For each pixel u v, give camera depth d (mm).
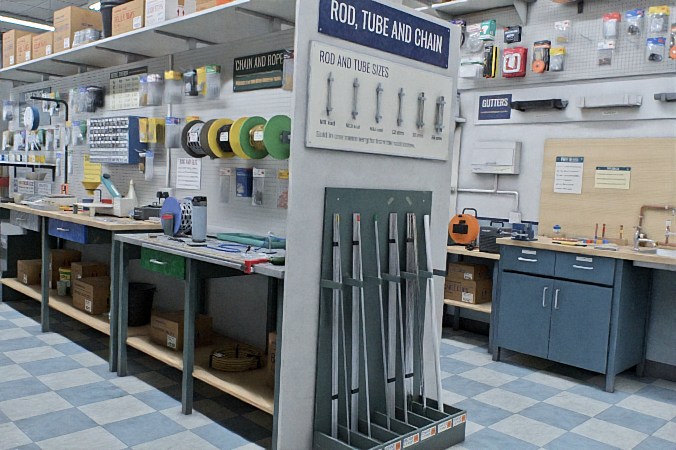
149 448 2714
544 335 4063
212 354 3201
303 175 2475
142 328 3912
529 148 4776
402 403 3059
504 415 3321
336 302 2614
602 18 4338
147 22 3966
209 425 2994
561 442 3003
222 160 3852
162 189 4304
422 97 2914
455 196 5247
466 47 5138
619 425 3261
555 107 4502
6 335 4379
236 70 3711
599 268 3796
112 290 3666
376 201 2780
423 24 2920
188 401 3108
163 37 4154
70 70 5787
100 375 3636
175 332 3464
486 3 4824
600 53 4354
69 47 4871
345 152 2633
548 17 4622
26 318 4890
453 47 3114
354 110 2618
